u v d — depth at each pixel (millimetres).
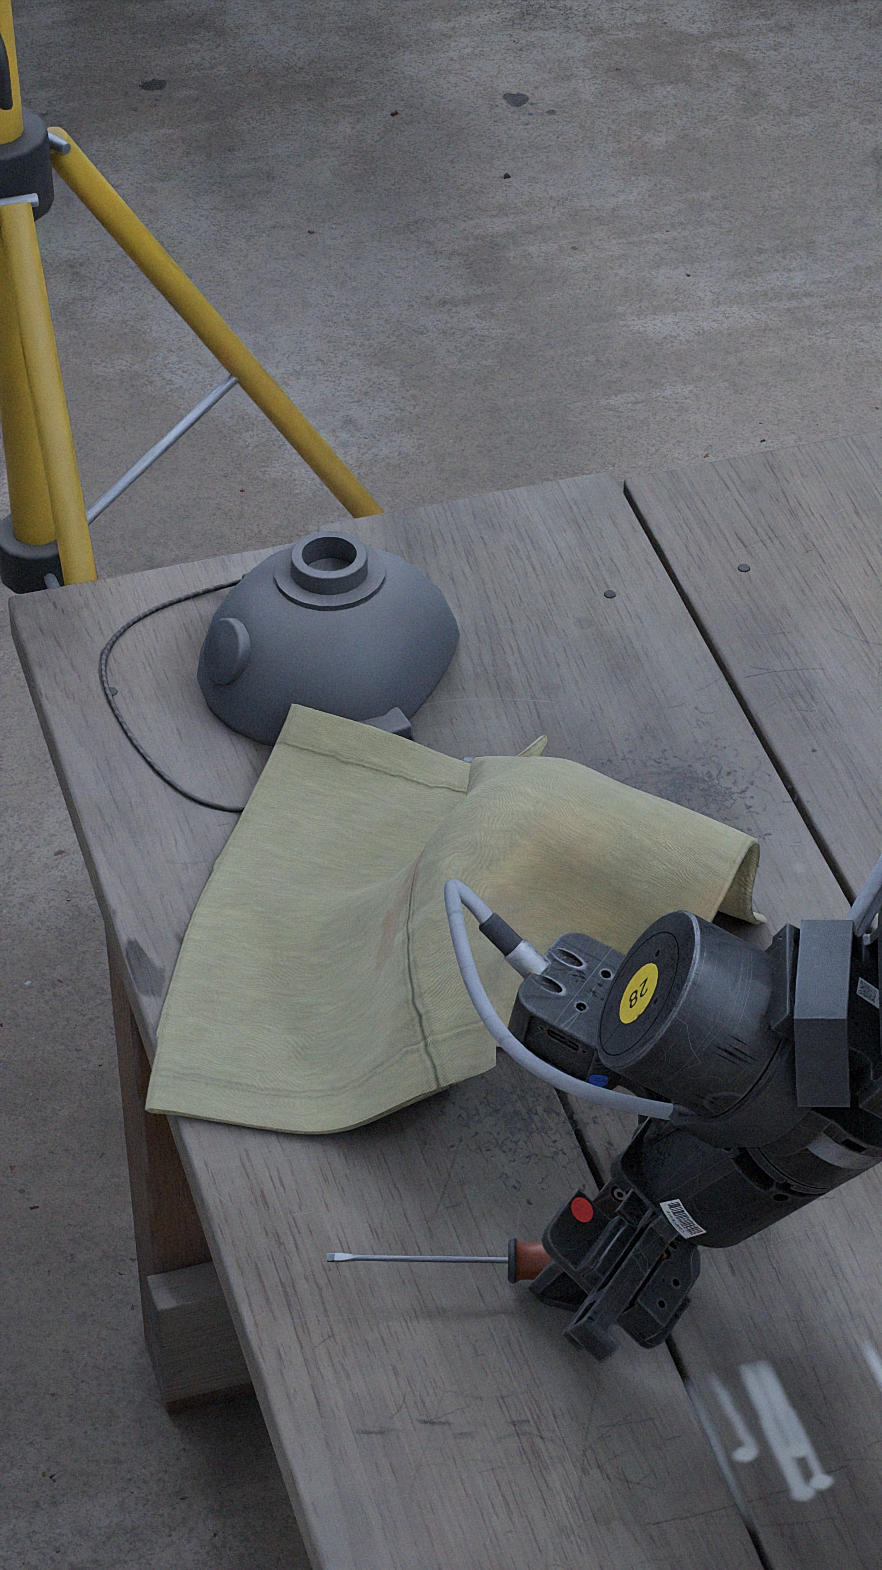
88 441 2660
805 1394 1346
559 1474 1319
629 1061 1205
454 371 2726
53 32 3107
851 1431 1333
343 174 2935
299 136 2979
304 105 3016
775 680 1658
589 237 2864
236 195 2912
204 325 2233
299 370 2728
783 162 2947
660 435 2664
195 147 2967
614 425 2674
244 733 1627
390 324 2774
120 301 2798
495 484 2619
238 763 1615
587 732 1631
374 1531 1300
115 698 1649
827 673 1661
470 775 1516
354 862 1559
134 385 2714
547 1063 1285
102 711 1642
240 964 1513
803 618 1692
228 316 2782
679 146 2966
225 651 1618
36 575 2209
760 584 1711
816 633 1683
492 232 2870
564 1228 1298
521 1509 1307
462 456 2645
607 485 1770
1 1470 1953
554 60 3070
